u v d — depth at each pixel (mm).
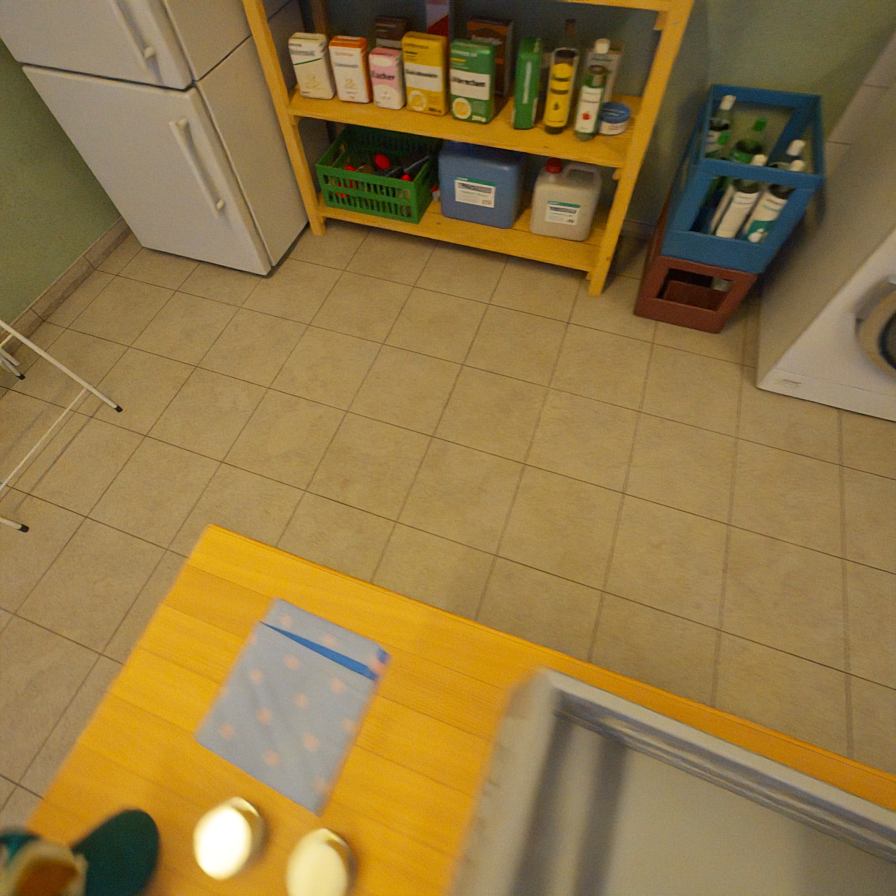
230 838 363
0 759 1169
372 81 1522
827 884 354
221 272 1969
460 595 1314
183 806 398
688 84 1493
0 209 1648
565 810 381
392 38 1556
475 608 1296
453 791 396
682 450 1497
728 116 1525
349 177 1801
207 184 1583
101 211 1974
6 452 1593
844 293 1219
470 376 1664
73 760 417
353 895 367
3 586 1375
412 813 390
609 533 1380
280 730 418
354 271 1938
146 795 403
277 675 439
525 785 231
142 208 1797
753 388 1596
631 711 244
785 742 402
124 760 415
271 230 1835
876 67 1317
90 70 1373
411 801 393
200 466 1538
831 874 356
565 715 388
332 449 1549
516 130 1493
